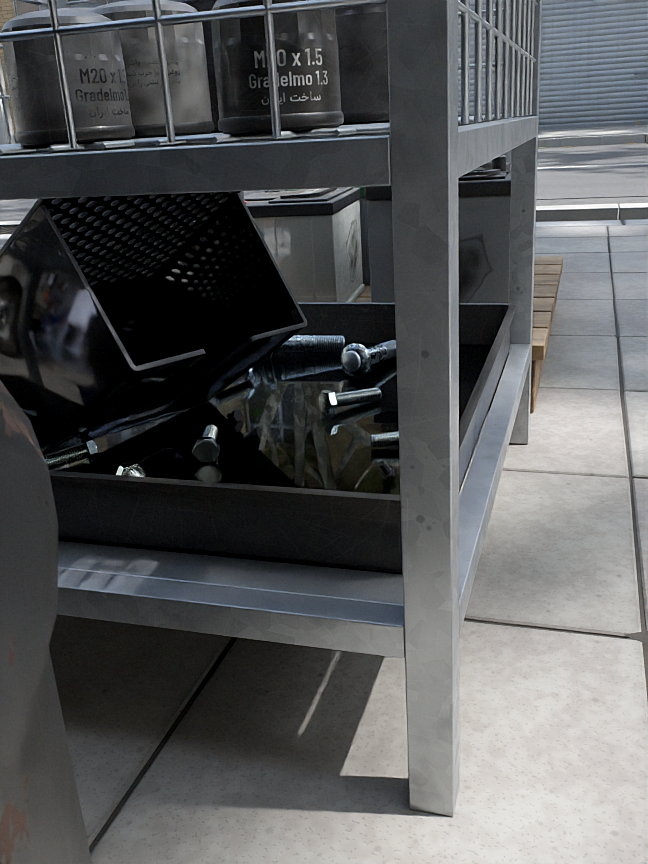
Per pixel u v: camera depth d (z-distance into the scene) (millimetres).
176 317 792
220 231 733
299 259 1233
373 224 1089
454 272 375
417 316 374
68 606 496
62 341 590
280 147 366
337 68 421
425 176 353
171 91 515
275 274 707
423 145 349
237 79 406
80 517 534
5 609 123
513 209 895
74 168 398
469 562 491
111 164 391
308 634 452
